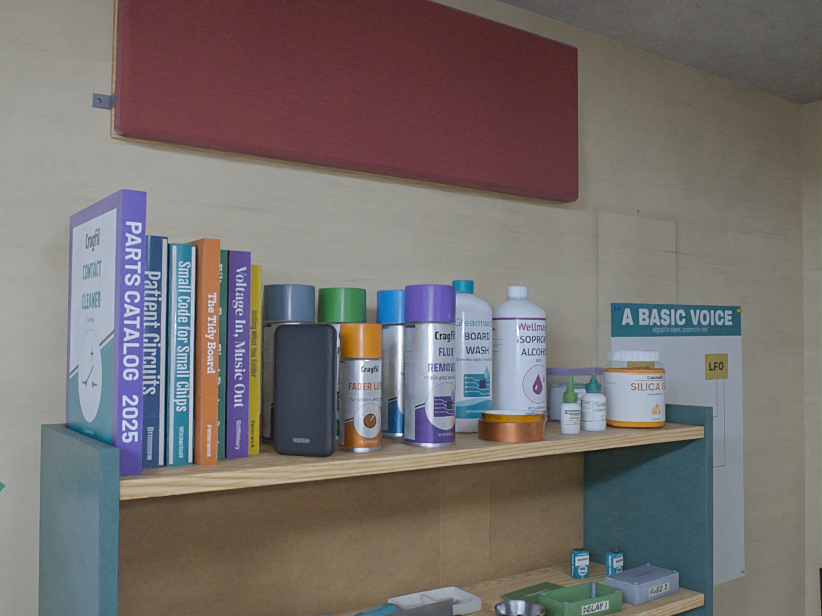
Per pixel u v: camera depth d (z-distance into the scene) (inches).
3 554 35.98
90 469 29.23
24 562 36.48
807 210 76.70
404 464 36.01
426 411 38.75
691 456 49.86
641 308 62.46
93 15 38.92
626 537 53.75
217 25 40.60
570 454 56.29
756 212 72.42
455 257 51.78
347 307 41.72
